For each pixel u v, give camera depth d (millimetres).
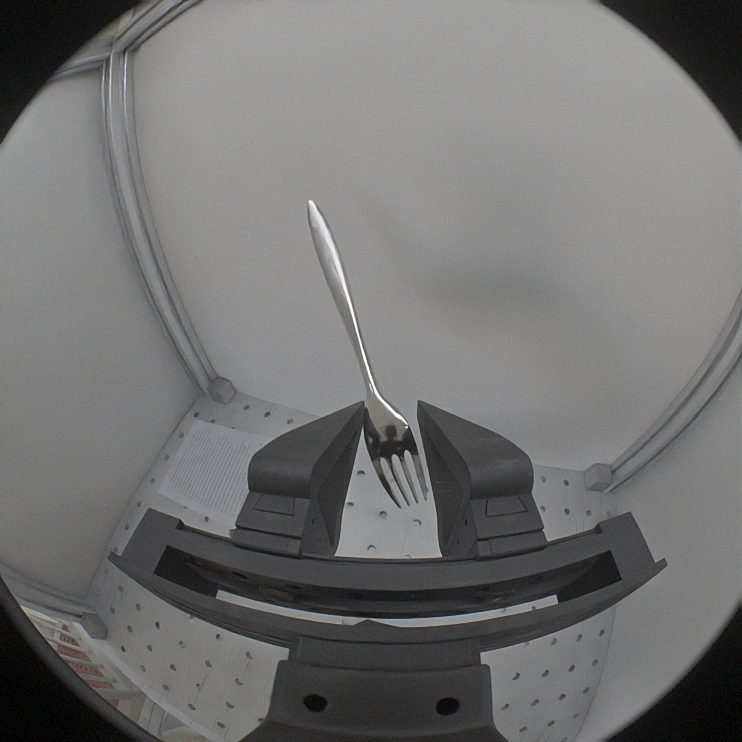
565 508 343
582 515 328
